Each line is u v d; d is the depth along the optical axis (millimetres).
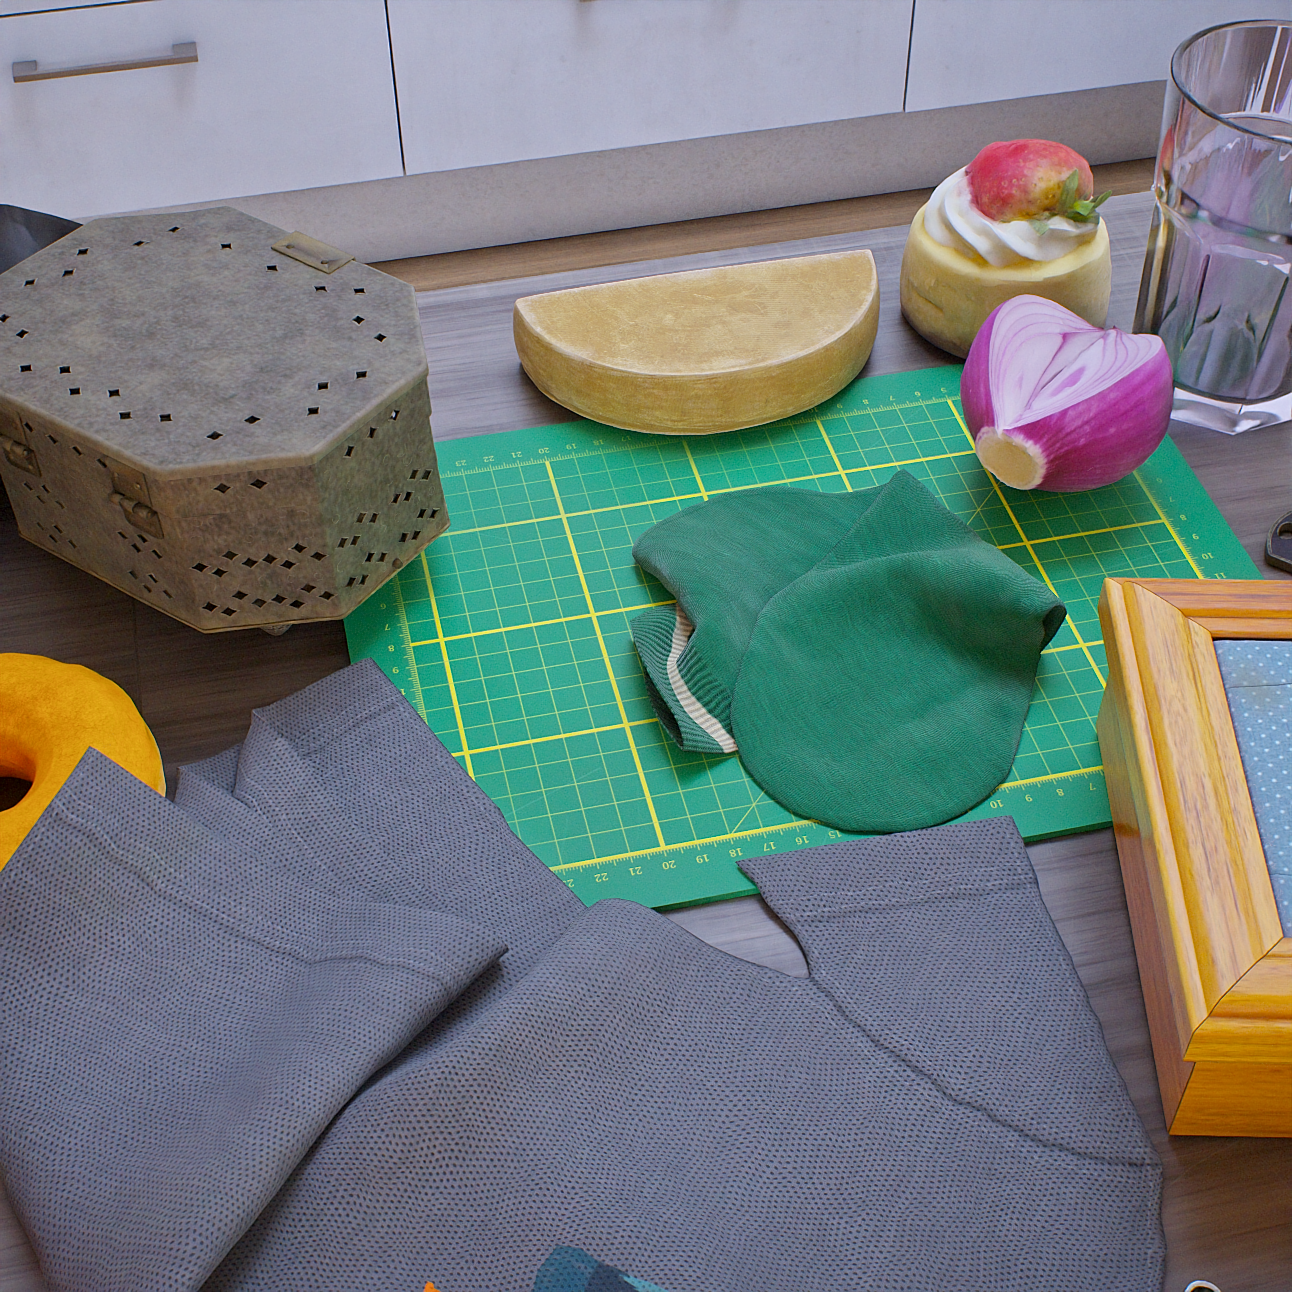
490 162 2242
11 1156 486
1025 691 605
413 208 2336
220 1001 522
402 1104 483
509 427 709
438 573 650
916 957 539
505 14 2119
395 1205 477
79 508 605
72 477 596
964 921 548
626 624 632
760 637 610
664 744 595
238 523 577
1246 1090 484
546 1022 500
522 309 714
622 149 2344
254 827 560
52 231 674
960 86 2312
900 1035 522
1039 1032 522
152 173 2156
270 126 2149
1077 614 633
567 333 700
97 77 2065
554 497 677
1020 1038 520
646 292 717
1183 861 485
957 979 534
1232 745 510
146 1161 480
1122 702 533
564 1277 463
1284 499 677
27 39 2019
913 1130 501
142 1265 453
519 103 2198
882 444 695
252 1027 515
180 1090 498
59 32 2022
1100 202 695
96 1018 515
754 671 601
